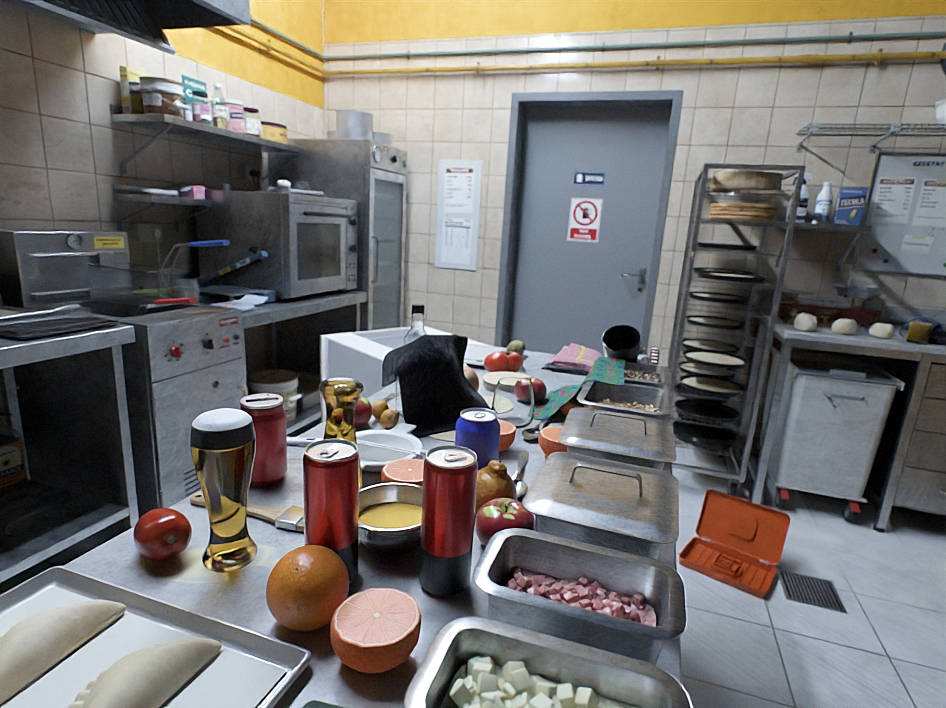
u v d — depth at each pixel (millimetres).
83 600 539
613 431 803
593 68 3153
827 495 2880
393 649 457
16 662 438
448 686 384
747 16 2869
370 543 625
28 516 1784
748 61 2861
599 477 650
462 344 1123
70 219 2239
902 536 2513
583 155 3461
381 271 3690
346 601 503
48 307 1992
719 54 2941
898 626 1911
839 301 2974
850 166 2862
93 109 2268
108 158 2356
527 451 972
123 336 1751
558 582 516
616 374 1179
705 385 2801
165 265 2701
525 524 649
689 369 3118
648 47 3042
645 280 3503
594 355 1625
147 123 2337
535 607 428
